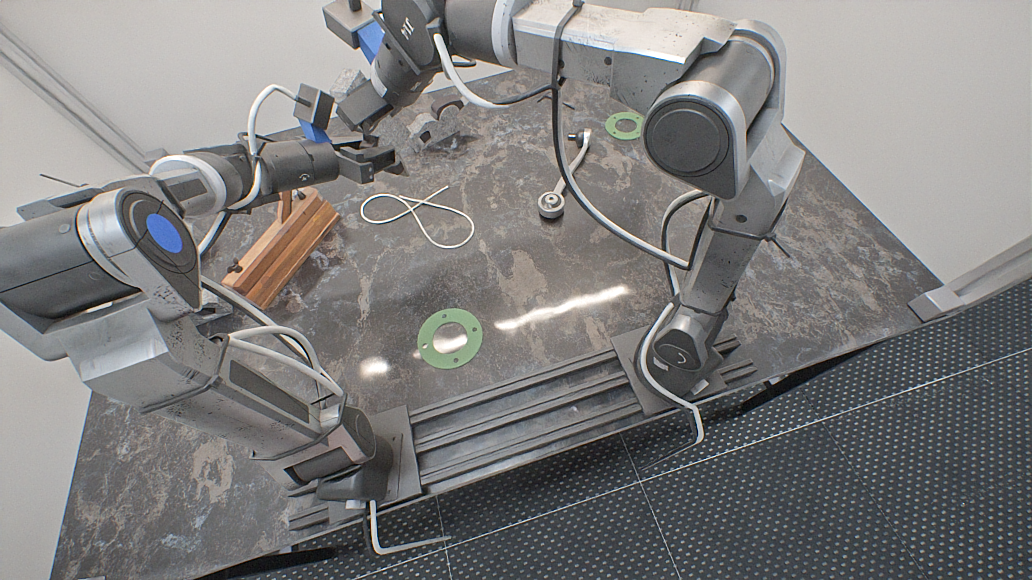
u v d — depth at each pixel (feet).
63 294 0.749
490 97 3.183
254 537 1.797
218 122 2.988
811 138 2.606
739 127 0.759
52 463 1.925
